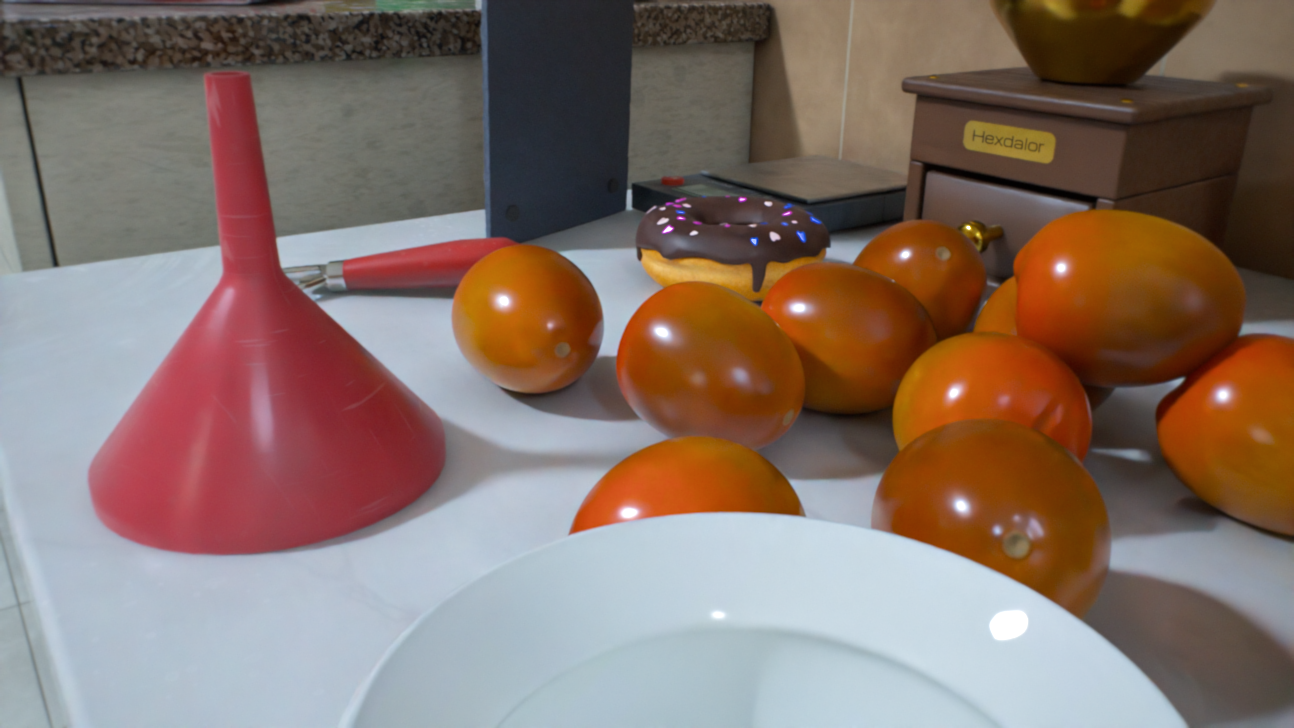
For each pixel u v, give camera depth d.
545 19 0.583
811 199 0.629
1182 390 0.322
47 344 0.453
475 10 0.714
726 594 0.194
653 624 0.190
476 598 0.175
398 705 0.153
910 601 0.186
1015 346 0.311
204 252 0.589
